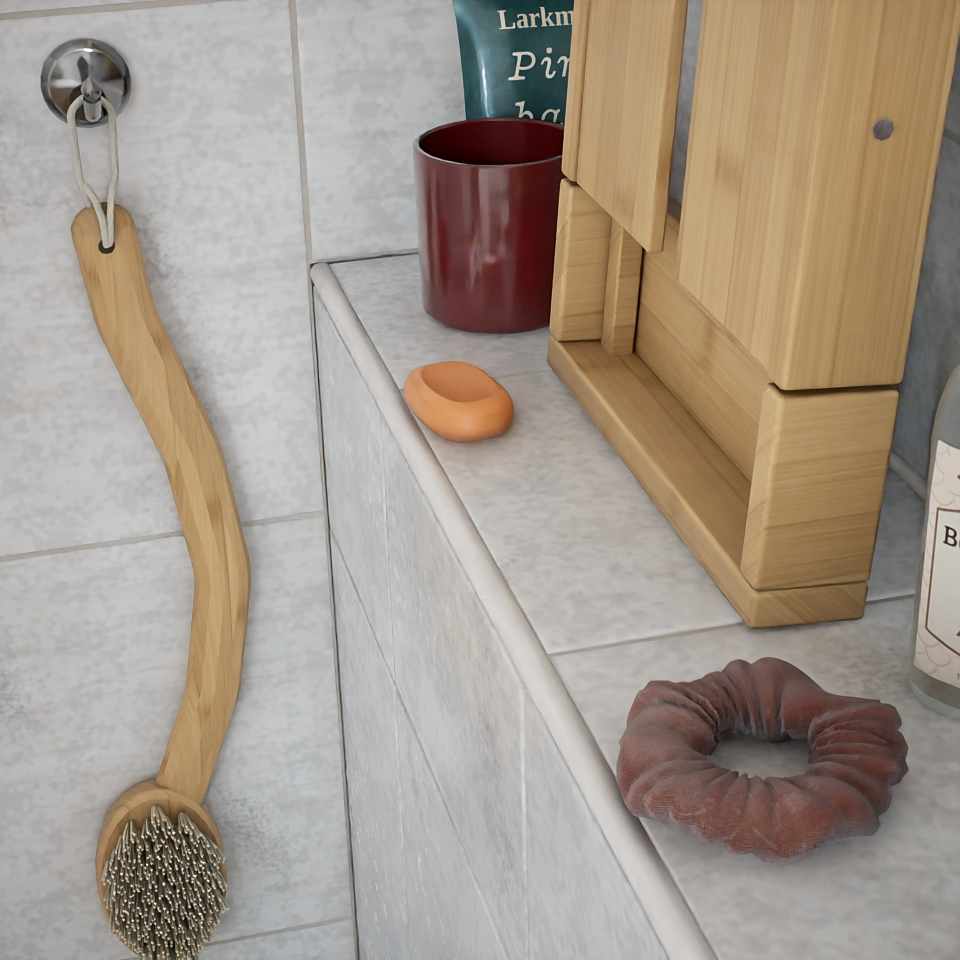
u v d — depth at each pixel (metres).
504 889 0.624
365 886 0.967
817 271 0.509
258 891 0.999
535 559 0.605
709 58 0.562
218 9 0.791
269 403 0.877
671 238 0.673
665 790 0.464
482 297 0.761
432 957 0.790
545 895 0.566
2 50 0.775
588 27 0.668
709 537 0.584
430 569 0.673
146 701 0.930
